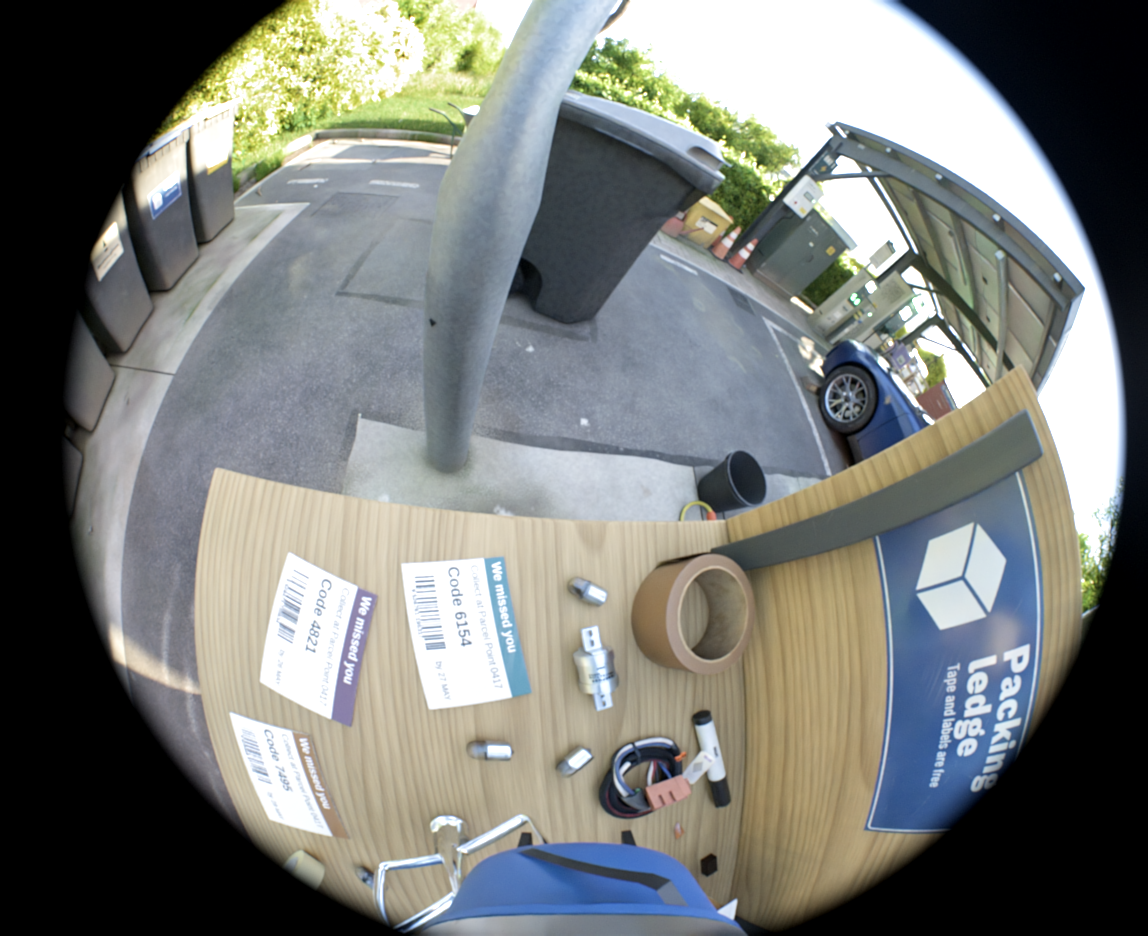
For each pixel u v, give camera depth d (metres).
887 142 1.320
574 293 1.481
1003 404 0.084
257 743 0.056
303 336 0.996
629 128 0.738
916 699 0.089
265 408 0.814
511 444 1.242
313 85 1.106
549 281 1.433
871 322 3.982
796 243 3.293
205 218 0.616
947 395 4.790
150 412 0.438
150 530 0.329
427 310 0.482
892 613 0.138
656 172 0.900
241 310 0.852
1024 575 0.050
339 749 0.094
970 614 0.081
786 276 3.826
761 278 3.934
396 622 0.163
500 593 0.202
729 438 1.848
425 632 0.167
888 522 0.145
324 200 1.348
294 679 0.105
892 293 3.518
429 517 0.206
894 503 0.143
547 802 0.130
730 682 0.236
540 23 0.127
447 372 0.594
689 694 0.217
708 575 0.255
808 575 0.218
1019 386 0.071
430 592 0.182
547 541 0.237
